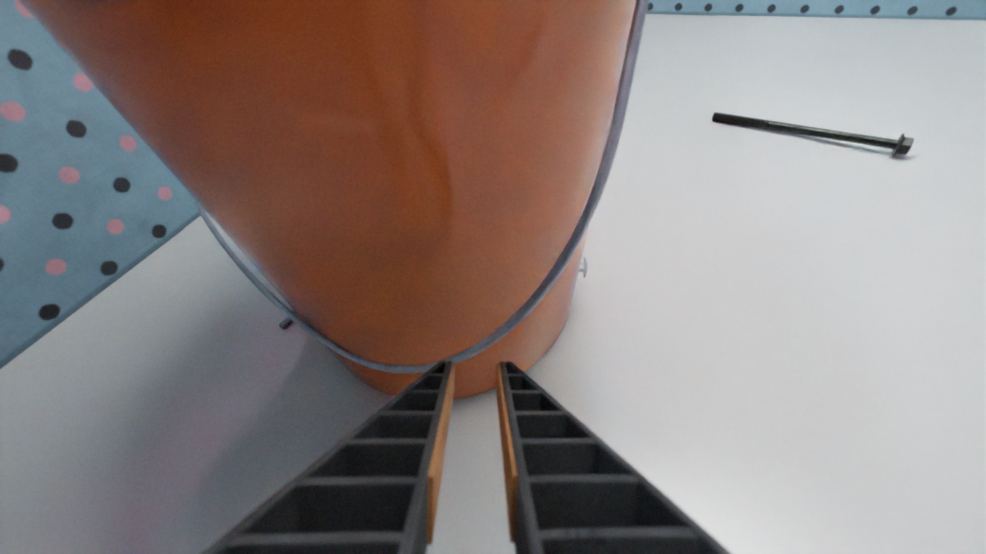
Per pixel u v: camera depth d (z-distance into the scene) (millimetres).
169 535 238
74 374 320
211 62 112
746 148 476
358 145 131
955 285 324
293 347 324
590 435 107
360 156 134
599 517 88
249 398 296
